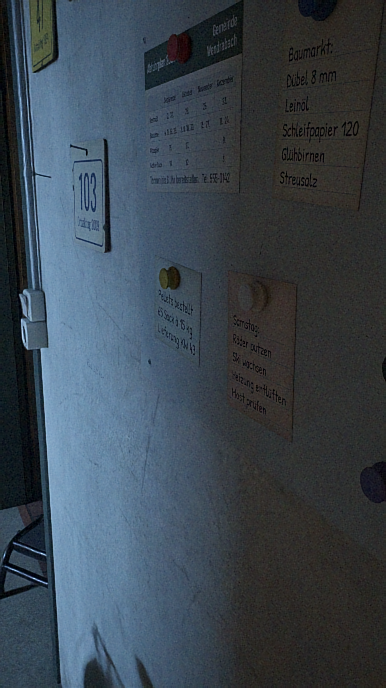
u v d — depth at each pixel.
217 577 0.668
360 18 0.361
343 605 0.464
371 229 0.373
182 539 0.749
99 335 0.975
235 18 0.483
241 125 0.494
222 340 0.567
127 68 0.734
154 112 0.647
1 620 1.936
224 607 0.660
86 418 1.112
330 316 0.419
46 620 1.935
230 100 0.504
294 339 0.460
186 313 0.632
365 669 0.449
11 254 2.340
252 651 0.612
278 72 0.441
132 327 0.827
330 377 0.426
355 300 0.394
